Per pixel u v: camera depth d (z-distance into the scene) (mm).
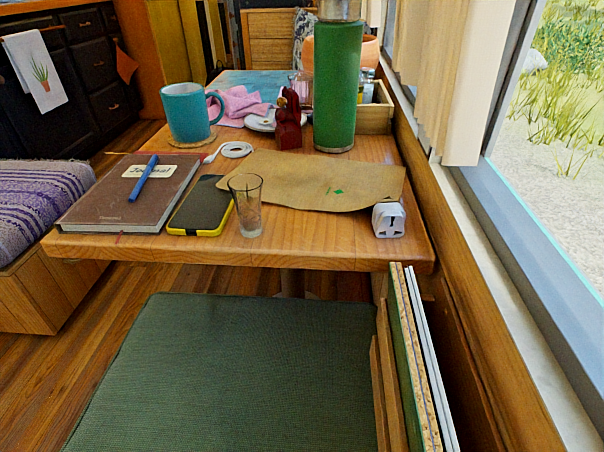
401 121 659
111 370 591
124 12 2461
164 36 2690
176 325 654
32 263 1028
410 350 276
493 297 276
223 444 486
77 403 1007
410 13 443
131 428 507
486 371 287
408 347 278
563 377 221
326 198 493
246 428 502
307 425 503
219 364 585
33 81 1702
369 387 551
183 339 627
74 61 2080
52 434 940
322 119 603
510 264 292
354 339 623
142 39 2561
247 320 660
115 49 2443
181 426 507
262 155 615
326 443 484
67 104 2025
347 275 1131
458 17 277
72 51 2046
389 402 342
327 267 427
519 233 312
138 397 545
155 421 514
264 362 586
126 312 1273
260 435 494
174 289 1361
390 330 384
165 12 2691
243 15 1456
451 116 288
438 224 422
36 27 1784
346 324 649
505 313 263
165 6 2688
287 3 1455
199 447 484
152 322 663
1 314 1076
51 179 1136
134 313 1269
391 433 327
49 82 1803
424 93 377
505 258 301
